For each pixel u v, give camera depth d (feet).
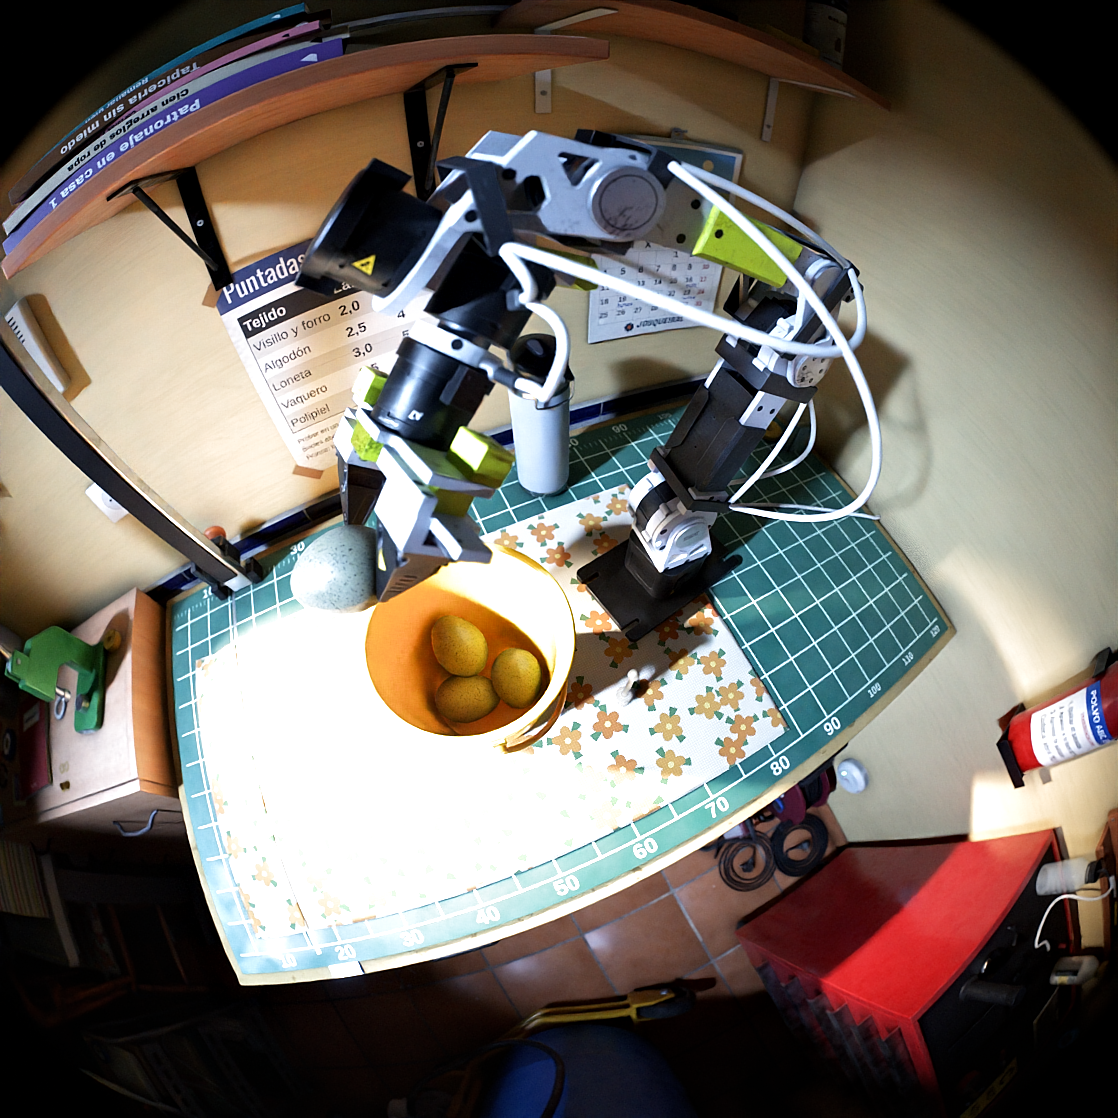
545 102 0.968
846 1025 1.192
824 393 2.326
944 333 1.350
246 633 1.896
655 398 2.709
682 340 2.416
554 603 1.364
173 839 2.056
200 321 1.129
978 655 1.790
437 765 1.625
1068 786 1.078
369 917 1.284
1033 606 1.353
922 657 1.818
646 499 1.565
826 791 3.269
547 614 1.451
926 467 1.831
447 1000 2.937
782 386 1.079
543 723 1.718
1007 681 1.587
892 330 1.639
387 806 1.530
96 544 1.489
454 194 0.552
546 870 1.427
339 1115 1.670
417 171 1.082
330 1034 2.483
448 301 0.647
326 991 2.815
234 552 1.846
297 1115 1.508
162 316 0.998
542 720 1.725
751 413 1.148
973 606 1.771
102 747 1.291
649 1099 1.358
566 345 0.614
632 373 2.506
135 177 0.303
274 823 1.445
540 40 0.411
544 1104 1.342
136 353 1.028
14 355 0.374
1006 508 1.402
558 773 1.618
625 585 1.989
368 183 0.408
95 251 0.572
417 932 1.273
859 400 2.093
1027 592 1.380
